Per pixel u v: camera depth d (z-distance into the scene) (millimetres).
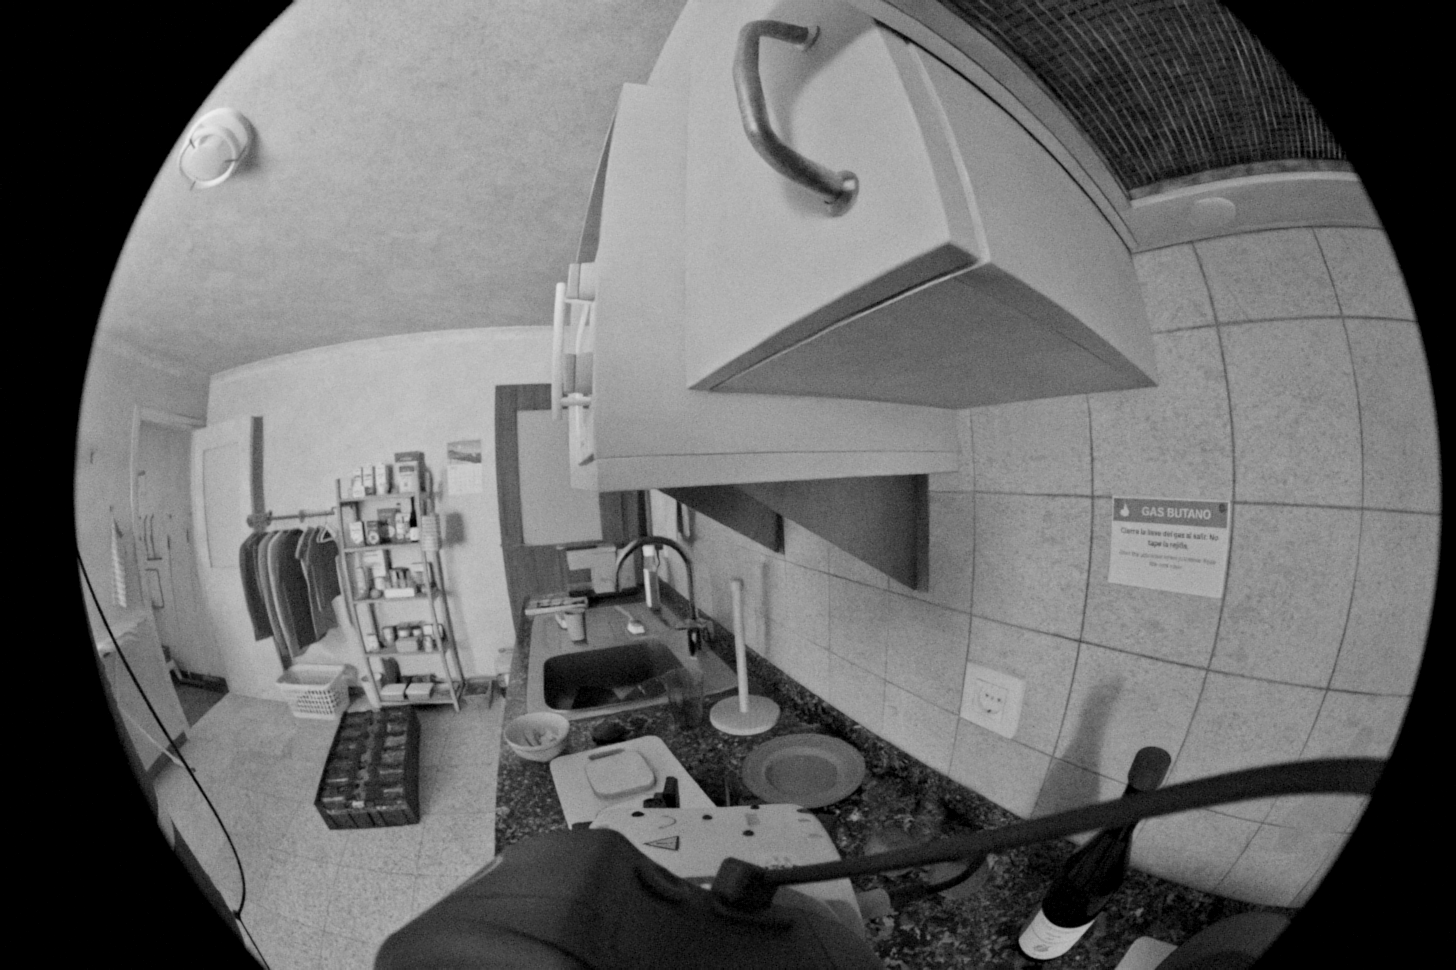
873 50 101
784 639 895
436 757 1521
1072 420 340
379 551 1955
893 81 100
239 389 1313
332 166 512
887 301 155
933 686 523
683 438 324
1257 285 133
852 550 492
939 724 510
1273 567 154
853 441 400
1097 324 161
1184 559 237
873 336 200
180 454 931
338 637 1835
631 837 120
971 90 120
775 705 802
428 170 784
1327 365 84
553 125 799
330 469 1829
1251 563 176
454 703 2008
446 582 2261
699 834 124
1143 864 193
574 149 935
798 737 671
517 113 701
